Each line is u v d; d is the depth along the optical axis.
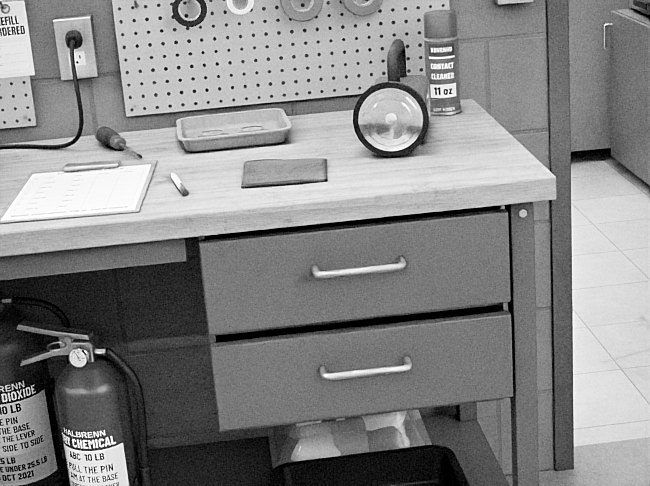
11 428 2.423
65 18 2.434
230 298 2.020
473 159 2.133
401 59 2.353
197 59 2.505
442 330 2.076
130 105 2.520
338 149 2.266
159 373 2.727
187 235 1.967
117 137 2.378
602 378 3.344
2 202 2.100
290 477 2.456
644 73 4.711
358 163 2.164
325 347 2.064
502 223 2.028
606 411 3.161
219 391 2.069
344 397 2.096
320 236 2.003
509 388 2.122
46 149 2.439
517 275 2.079
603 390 3.275
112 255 2.002
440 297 2.057
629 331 3.624
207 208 1.976
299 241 2.002
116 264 2.007
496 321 2.081
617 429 3.066
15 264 1.990
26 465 2.455
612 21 5.019
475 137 2.275
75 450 2.204
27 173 2.272
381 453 2.473
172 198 2.045
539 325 2.784
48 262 1.994
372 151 2.182
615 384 3.303
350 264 2.023
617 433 3.047
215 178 2.141
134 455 2.255
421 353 2.085
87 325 2.675
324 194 2.001
